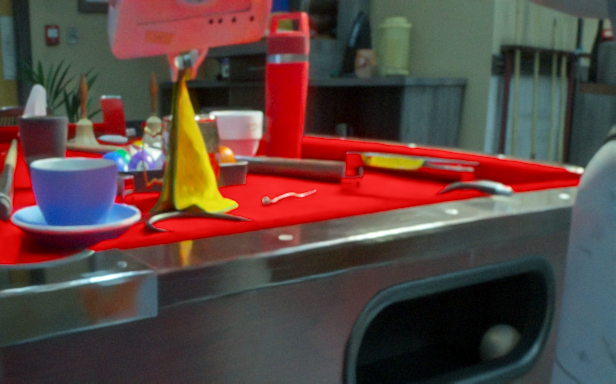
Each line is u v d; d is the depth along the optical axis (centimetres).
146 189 102.6
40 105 169.1
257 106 354.6
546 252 62.9
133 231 75.6
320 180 109.4
